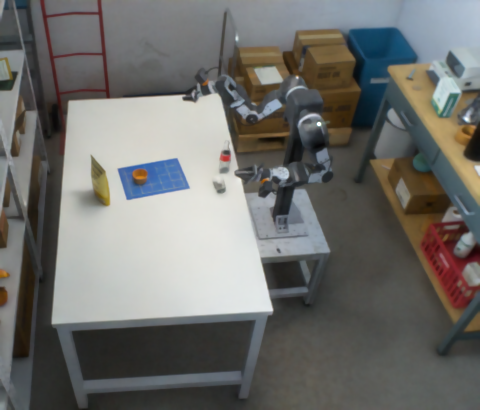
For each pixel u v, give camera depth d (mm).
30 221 3101
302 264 3047
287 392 2689
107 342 2900
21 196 2741
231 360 2813
